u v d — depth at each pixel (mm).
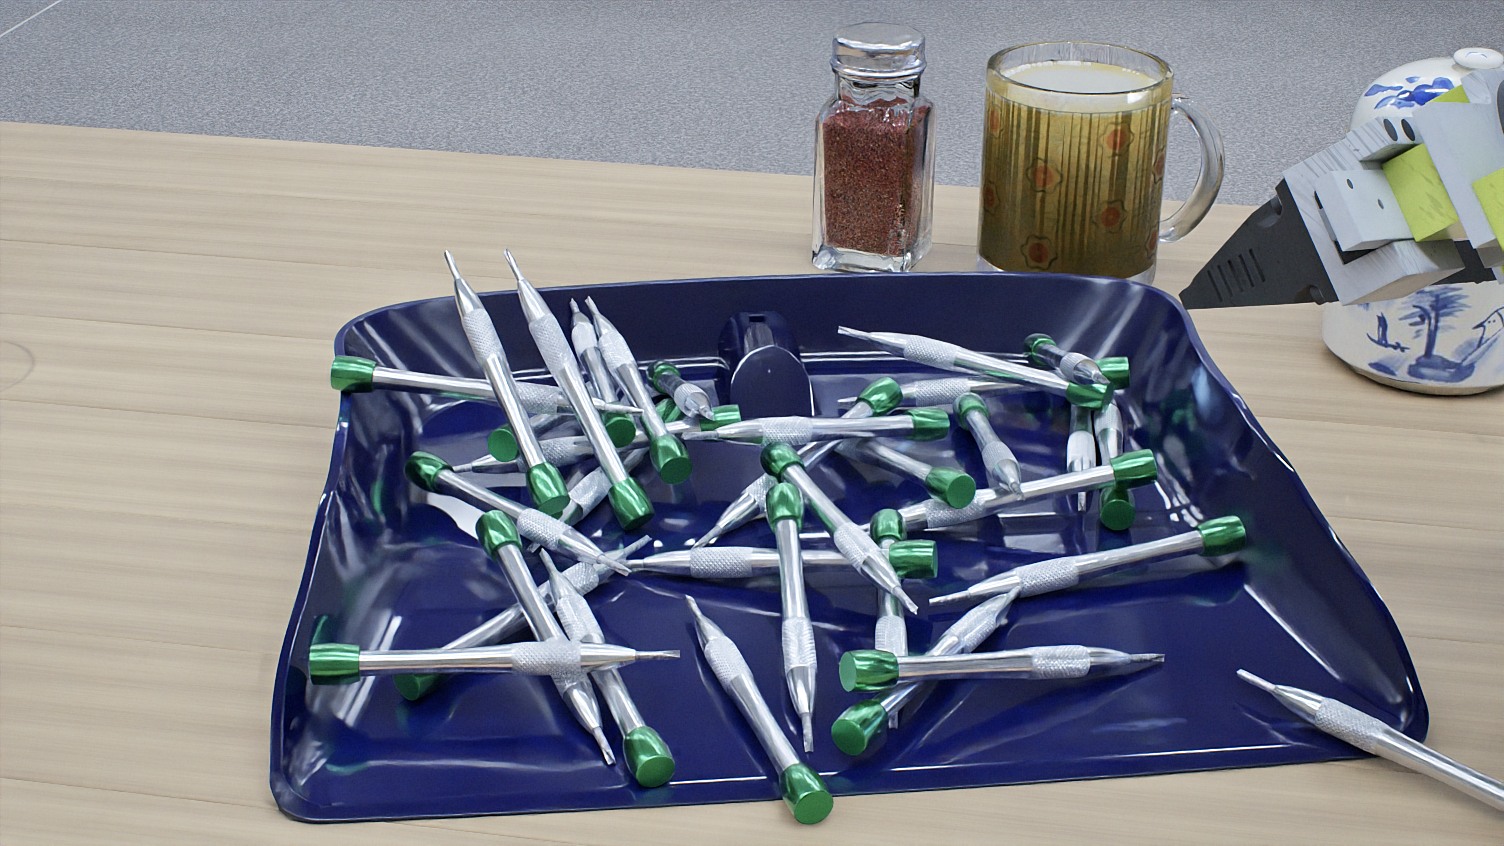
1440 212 606
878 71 977
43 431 874
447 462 793
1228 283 658
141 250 1044
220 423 881
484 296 887
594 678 690
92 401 898
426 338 876
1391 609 761
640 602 742
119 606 756
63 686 712
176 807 655
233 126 3883
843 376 896
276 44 4320
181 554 788
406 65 4206
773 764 664
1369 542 803
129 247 1046
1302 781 671
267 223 1075
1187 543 756
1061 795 664
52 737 686
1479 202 599
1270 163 3755
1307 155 3793
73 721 694
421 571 756
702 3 4602
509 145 3806
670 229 1072
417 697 690
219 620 748
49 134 1189
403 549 762
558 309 892
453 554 766
